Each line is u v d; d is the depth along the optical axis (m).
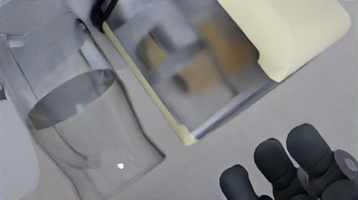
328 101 0.603
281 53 0.251
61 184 0.856
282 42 0.252
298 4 0.317
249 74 0.270
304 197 0.136
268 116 0.665
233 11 0.262
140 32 0.333
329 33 0.355
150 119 0.805
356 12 0.552
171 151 0.792
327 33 0.346
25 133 0.724
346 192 0.113
